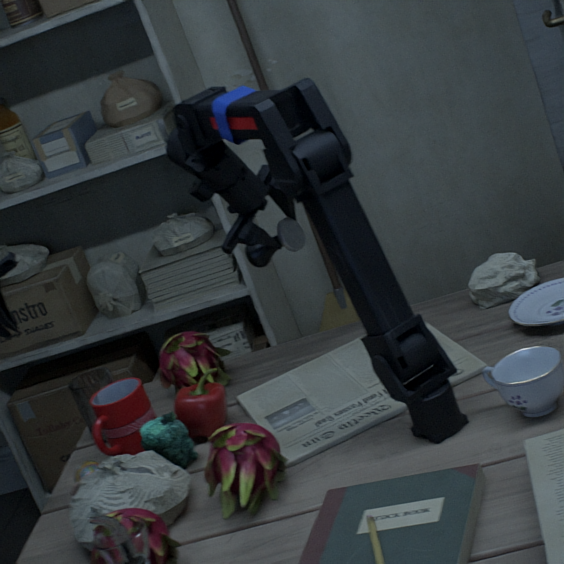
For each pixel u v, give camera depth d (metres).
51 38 3.393
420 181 3.423
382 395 1.713
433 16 3.254
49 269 3.462
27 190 3.294
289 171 1.505
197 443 1.812
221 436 1.595
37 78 3.440
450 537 1.323
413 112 3.354
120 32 3.365
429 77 3.314
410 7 3.252
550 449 1.384
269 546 1.483
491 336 1.779
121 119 3.237
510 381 1.569
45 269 3.476
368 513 1.425
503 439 1.511
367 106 3.363
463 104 3.331
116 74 3.247
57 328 3.429
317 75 3.347
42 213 3.588
